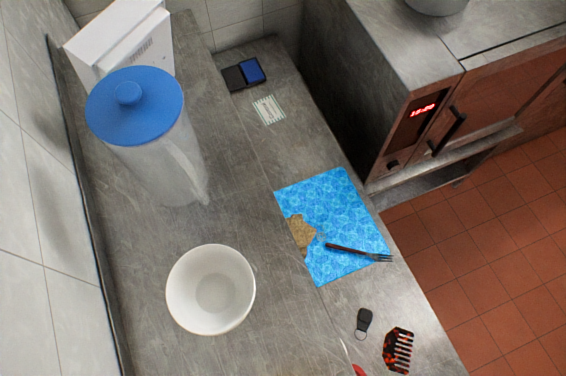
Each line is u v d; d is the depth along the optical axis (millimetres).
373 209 1198
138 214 655
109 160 699
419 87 972
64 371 390
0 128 451
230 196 667
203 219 650
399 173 1559
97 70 561
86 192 643
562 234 2087
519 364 1826
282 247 629
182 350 566
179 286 562
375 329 1053
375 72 1090
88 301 507
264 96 1380
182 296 561
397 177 1552
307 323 580
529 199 2173
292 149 1289
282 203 1204
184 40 817
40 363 357
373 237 1156
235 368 556
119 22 566
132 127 460
